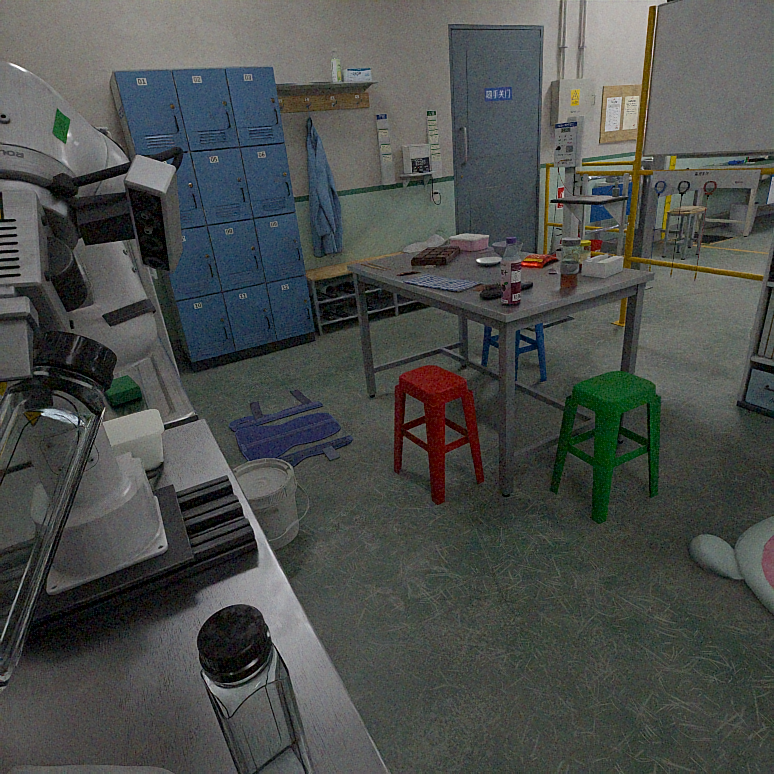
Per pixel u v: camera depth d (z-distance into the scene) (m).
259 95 3.104
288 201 3.395
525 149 4.684
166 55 3.166
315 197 3.801
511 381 1.757
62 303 0.326
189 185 3.082
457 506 1.941
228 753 0.427
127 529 0.585
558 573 1.597
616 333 3.409
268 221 3.376
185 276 3.241
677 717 1.173
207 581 0.610
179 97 2.910
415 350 3.477
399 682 1.320
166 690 0.485
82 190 0.345
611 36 4.728
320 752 0.421
